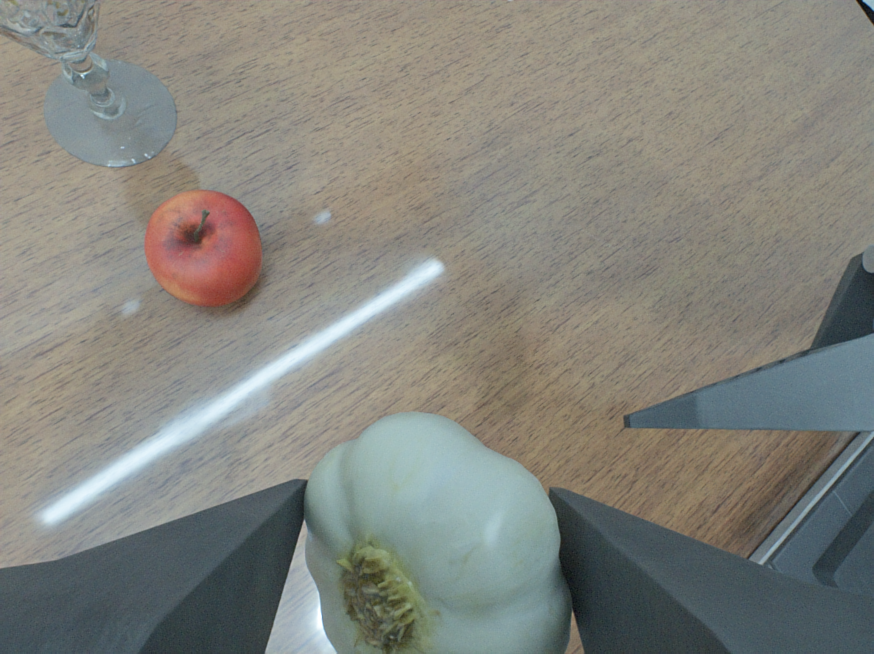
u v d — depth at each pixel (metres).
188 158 0.334
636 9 0.455
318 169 0.355
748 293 0.430
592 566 0.071
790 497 0.405
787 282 0.443
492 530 0.068
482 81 0.401
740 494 0.394
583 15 0.439
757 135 0.464
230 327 0.322
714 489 0.389
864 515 0.366
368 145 0.368
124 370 0.303
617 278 0.401
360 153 0.365
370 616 0.075
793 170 0.468
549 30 0.427
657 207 0.422
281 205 0.344
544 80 0.416
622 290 0.400
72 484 0.287
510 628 0.068
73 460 0.289
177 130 0.336
